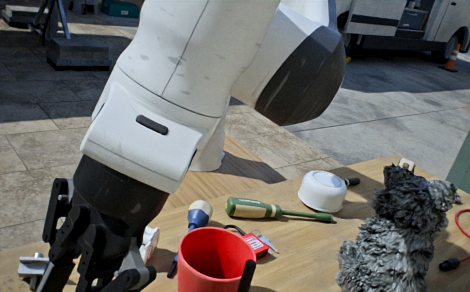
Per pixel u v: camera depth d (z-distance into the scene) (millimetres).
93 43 3650
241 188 1100
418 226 670
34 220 1845
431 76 6777
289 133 3366
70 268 400
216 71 300
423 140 3910
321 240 838
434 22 6999
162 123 293
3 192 1967
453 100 5612
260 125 3385
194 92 300
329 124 3754
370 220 720
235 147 1311
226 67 302
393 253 660
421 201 684
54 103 2926
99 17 5468
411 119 4425
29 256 641
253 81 379
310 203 921
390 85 5604
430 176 1238
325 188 904
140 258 342
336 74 380
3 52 3590
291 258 769
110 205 324
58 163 2279
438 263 855
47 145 2418
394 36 6548
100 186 322
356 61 6564
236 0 281
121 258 372
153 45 296
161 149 271
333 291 716
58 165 2262
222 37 287
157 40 293
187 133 299
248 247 616
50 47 3954
